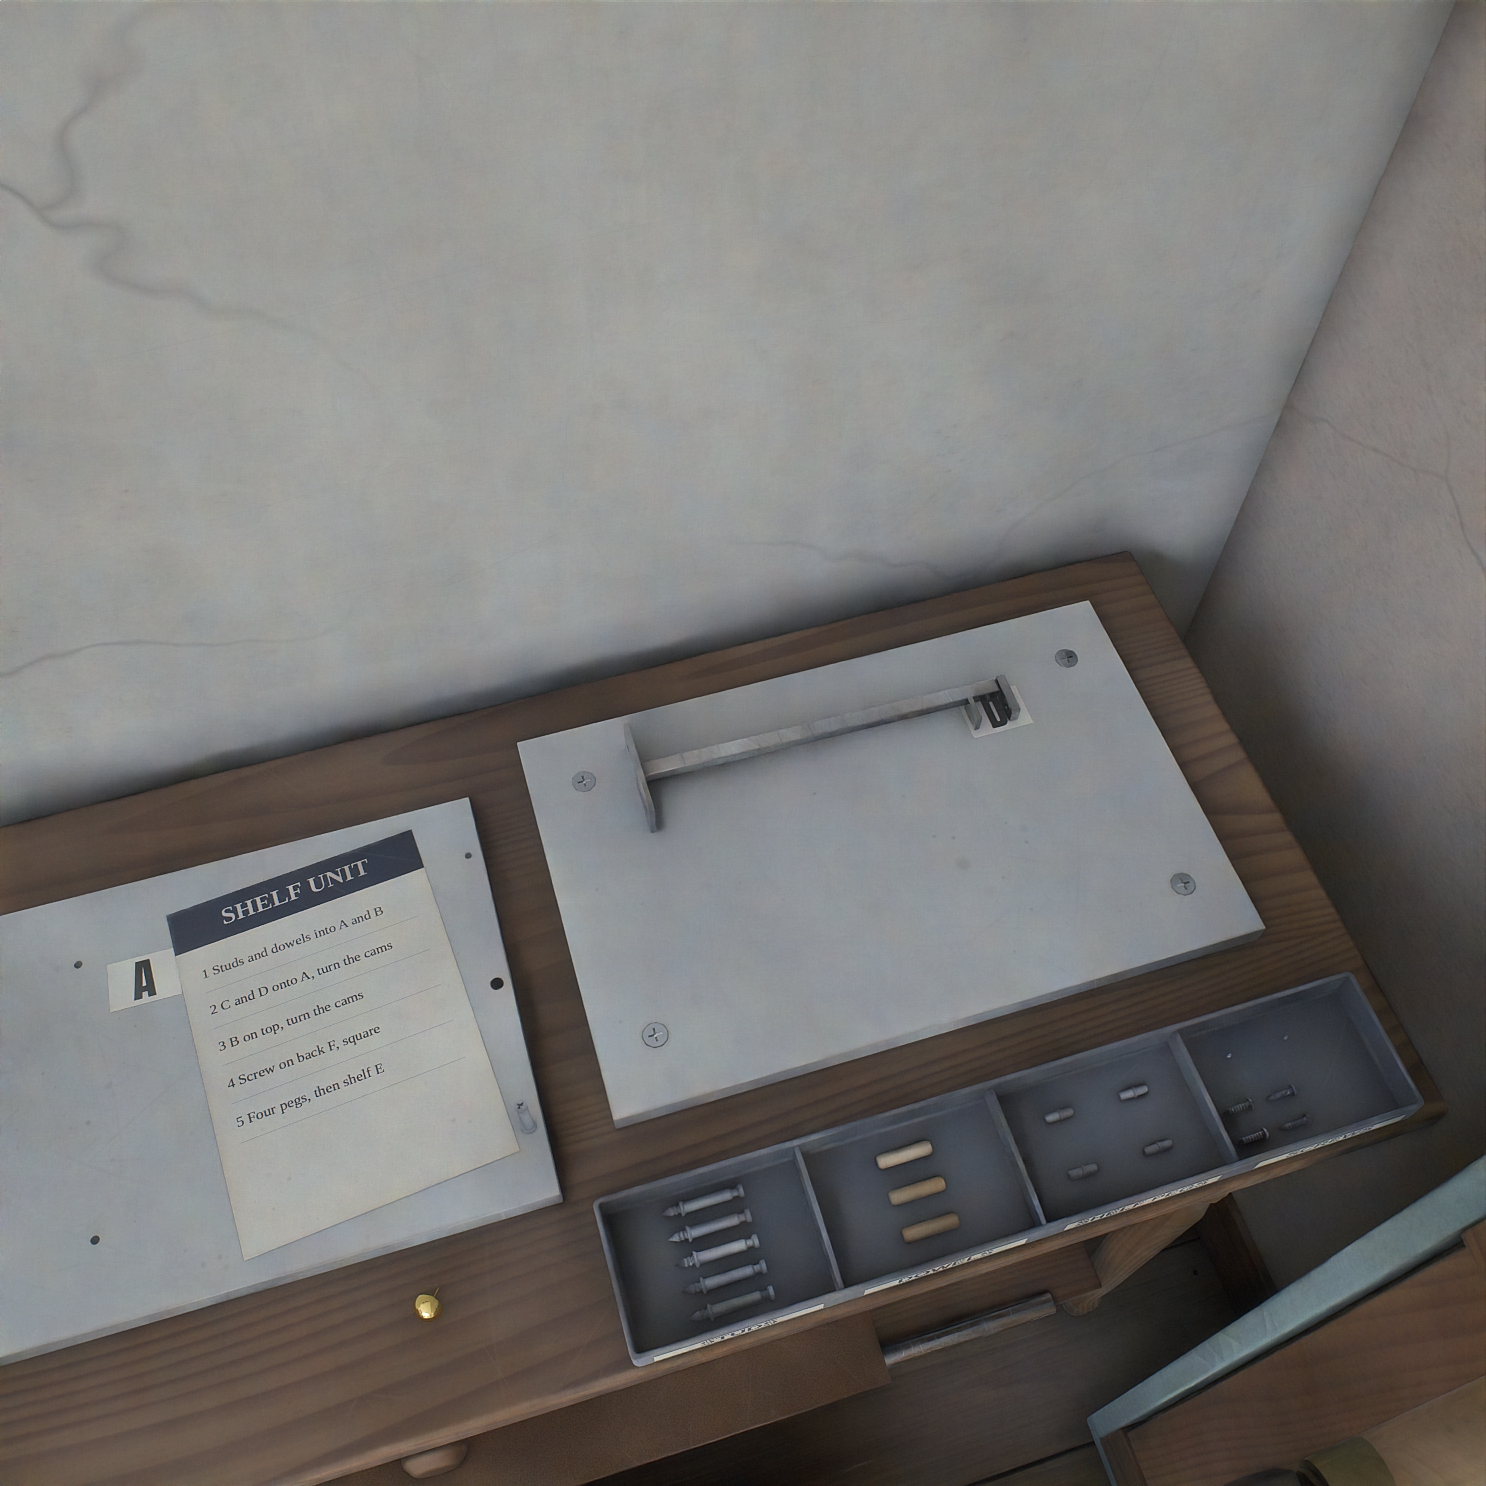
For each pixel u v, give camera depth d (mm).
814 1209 738
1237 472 997
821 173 688
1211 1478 1051
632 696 931
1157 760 885
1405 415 831
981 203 732
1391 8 704
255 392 697
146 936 823
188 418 698
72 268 614
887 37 638
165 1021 795
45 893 856
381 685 913
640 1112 768
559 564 868
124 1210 740
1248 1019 808
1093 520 994
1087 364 858
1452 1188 642
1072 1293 1206
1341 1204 1143
